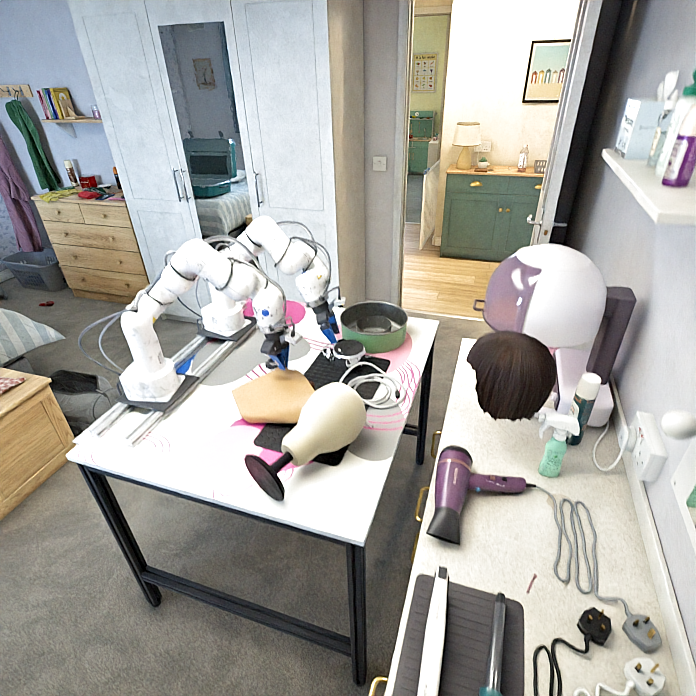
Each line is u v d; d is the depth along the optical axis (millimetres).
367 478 1110
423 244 4550
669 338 1028
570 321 1127
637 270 1324
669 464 932
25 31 3201
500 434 1260
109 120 2698
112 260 3490
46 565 1775
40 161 3683
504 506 1057
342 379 1443
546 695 742
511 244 4143
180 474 1137
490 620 841
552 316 1126
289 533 1867
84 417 2294
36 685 1428
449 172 3969
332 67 2203
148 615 1602
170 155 2693
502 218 4040
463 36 3714
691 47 1170
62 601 1653
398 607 1603
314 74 2210
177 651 1501
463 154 3965
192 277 1167
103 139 3468
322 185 2493
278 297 1198
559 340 1156
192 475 1133
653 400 1063
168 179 2785
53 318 3555
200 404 1372
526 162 3813
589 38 1593
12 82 3455
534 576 913
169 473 1141
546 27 3519
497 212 4027
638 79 1642
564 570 922
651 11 1609
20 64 3352
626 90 1798
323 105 2273
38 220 4139
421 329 1719
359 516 1018
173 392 1359
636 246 1368
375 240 3203
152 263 3190
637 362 1207
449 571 926
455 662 782
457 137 3872
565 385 1303
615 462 1107
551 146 2474
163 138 2646
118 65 2500
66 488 2101
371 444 1209
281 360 1292
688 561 802
